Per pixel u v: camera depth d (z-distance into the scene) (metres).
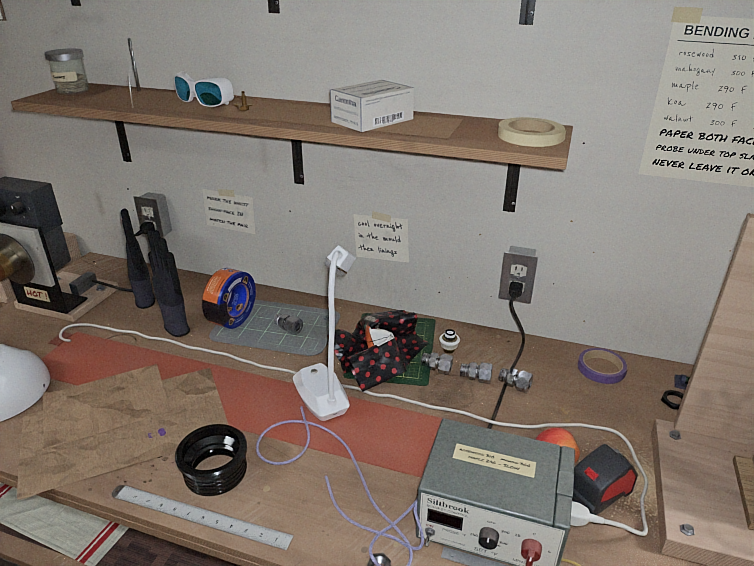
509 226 1.244
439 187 1.251
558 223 1.206
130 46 1.269
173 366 1.235
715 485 0.929
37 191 1.245
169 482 0.976
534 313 1.326
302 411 1.113
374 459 1.020
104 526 1.309
